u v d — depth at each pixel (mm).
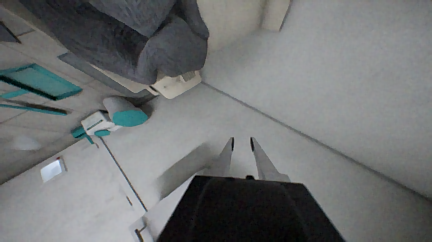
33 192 844
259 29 427
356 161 703
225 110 1019
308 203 50
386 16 244
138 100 1112
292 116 737
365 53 307
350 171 687
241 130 904
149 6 129
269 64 525
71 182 850
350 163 708
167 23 175
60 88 708
